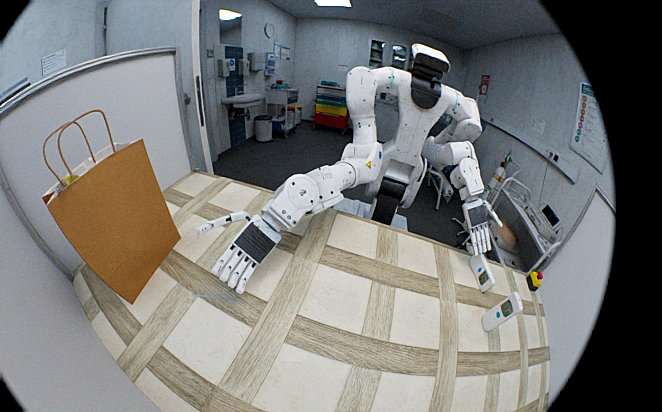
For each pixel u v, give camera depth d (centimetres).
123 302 32.1
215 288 39.5
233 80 214.1
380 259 47.0
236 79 218.4
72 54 37.8
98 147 36.7
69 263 32.0
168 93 53.6
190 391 20.9
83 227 20.9
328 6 188.9
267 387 23.8
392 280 41.7
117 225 28.6
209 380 23.6
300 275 43.5
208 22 130.4
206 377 23.9
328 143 312.6
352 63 296.2
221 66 177.2
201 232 31.6
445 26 116.2
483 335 23.7
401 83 44.6
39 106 12.7
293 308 37.0
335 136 348.4
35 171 17.7
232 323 33.5
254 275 43.0
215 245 49.2
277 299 38.5
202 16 118.2
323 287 41.0
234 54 191.5
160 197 39.8
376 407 19.0
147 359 23.6
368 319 34.4
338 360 27.9
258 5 171.5
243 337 31.4
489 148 141.0
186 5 37.0
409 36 205.1
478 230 38.3
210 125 212.2
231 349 29.2
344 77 322.7
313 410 20.2
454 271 41.6
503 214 108.6
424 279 40.9
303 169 232.1
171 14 40.5
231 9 142.0
